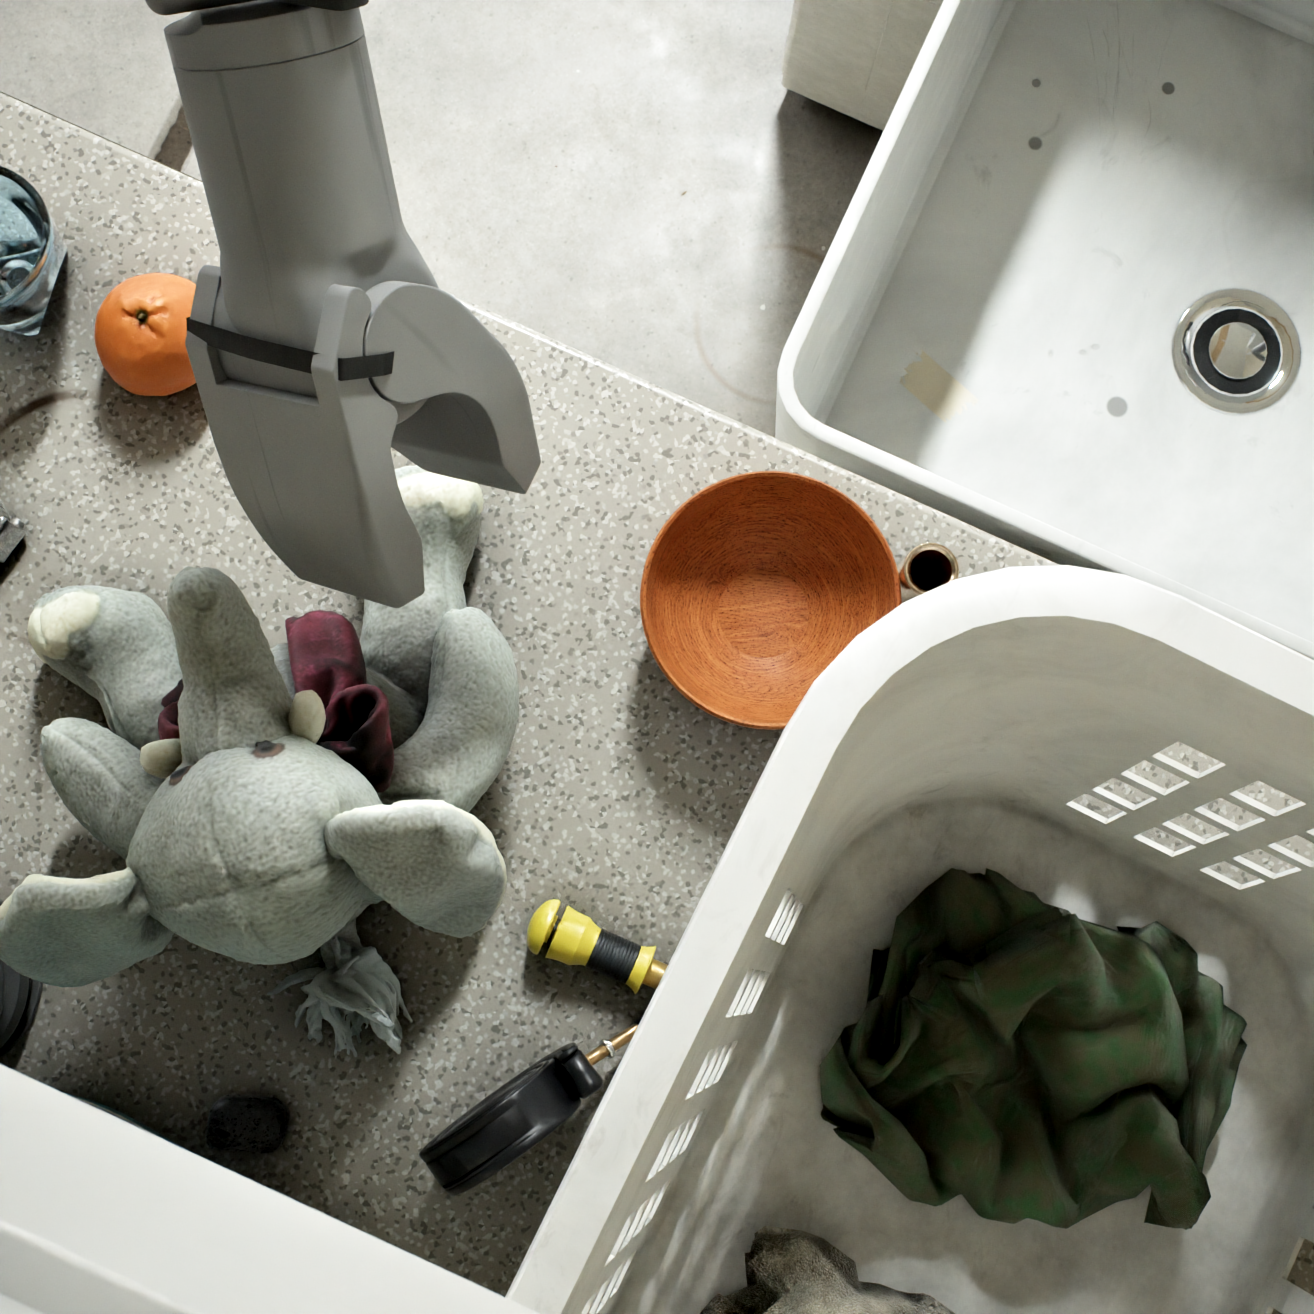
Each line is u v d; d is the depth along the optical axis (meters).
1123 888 0.826
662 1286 0.802
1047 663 0.636
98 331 0.811
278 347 0.598
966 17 0.978
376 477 0.610
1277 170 1.215
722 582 0.832
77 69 1.777
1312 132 1.219
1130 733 0.678
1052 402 1.194
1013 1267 0.806
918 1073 0.776
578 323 1.759
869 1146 0.754
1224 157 1.216
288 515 0.643
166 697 0.779
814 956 0.819
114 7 1.785
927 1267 0.805
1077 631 0.601
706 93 1.788
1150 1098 0.776
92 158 0.858
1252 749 0.637
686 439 0.849
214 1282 0.225
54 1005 0.814
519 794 0.829
